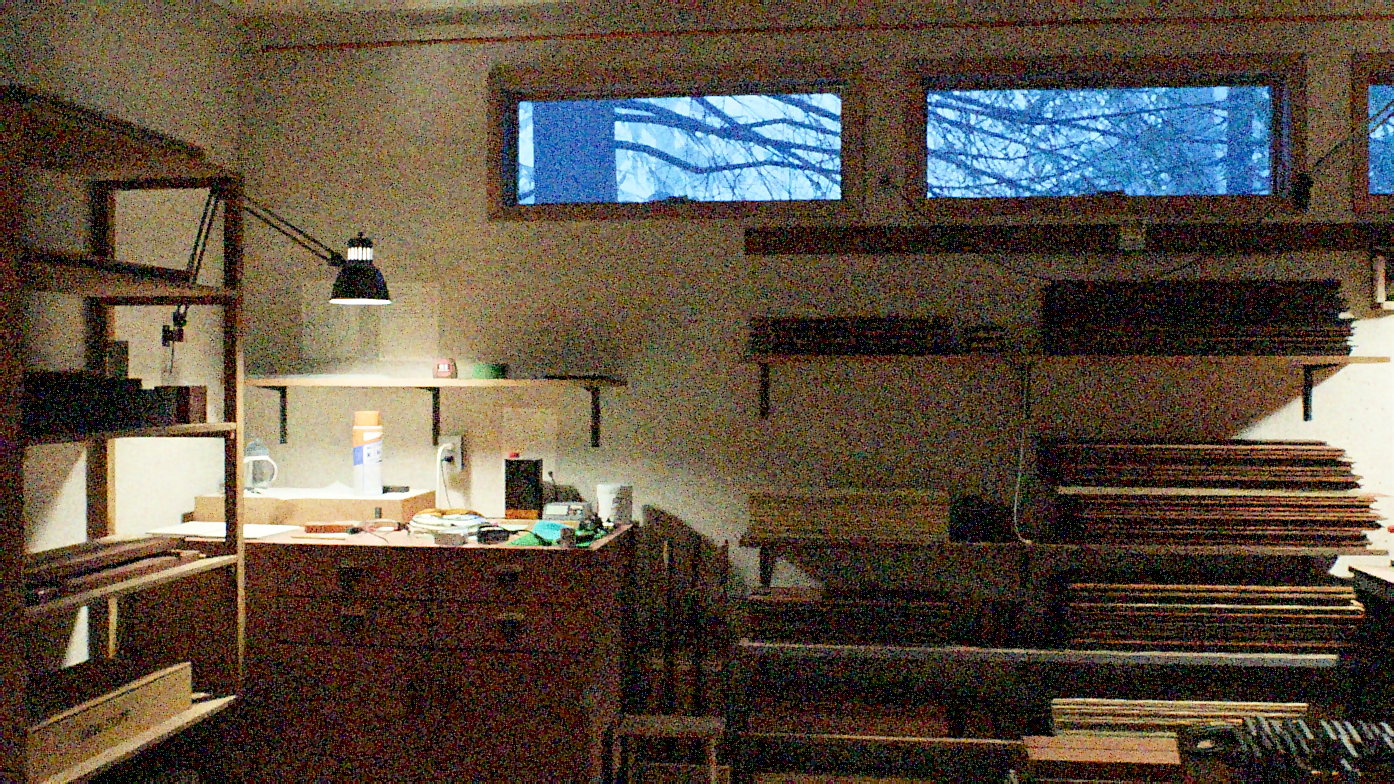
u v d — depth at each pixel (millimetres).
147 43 3422
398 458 3887
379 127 3884
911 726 3446
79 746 2554
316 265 3914
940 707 3434
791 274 3730
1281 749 2619
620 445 3799
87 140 2607
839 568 3720
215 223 3809
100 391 2626
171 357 3564
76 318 3117
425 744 3215
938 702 3467
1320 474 3286
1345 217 3530
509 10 3829
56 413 2479
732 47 3745
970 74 3644
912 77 3664
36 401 2414
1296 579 3420
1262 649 3310
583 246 3807
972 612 3673
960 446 3673
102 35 3211
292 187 3922
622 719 3591
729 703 3765
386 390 3889
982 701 3553
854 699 3502
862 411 3708
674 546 3781
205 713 2974
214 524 3518
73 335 3105
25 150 2715
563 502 3744
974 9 3655
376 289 3408
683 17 3762
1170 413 3597
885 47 3688
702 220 3761
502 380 3617
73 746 2534
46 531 2998
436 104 3861
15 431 2286
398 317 3878
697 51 3758
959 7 3660
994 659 3388
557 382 3596
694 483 3772
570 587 3163
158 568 2852
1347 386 3535
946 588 3682
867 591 3626
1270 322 3305
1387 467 3523
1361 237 3507
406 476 3884
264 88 3931
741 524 3756
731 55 3745
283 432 3928
